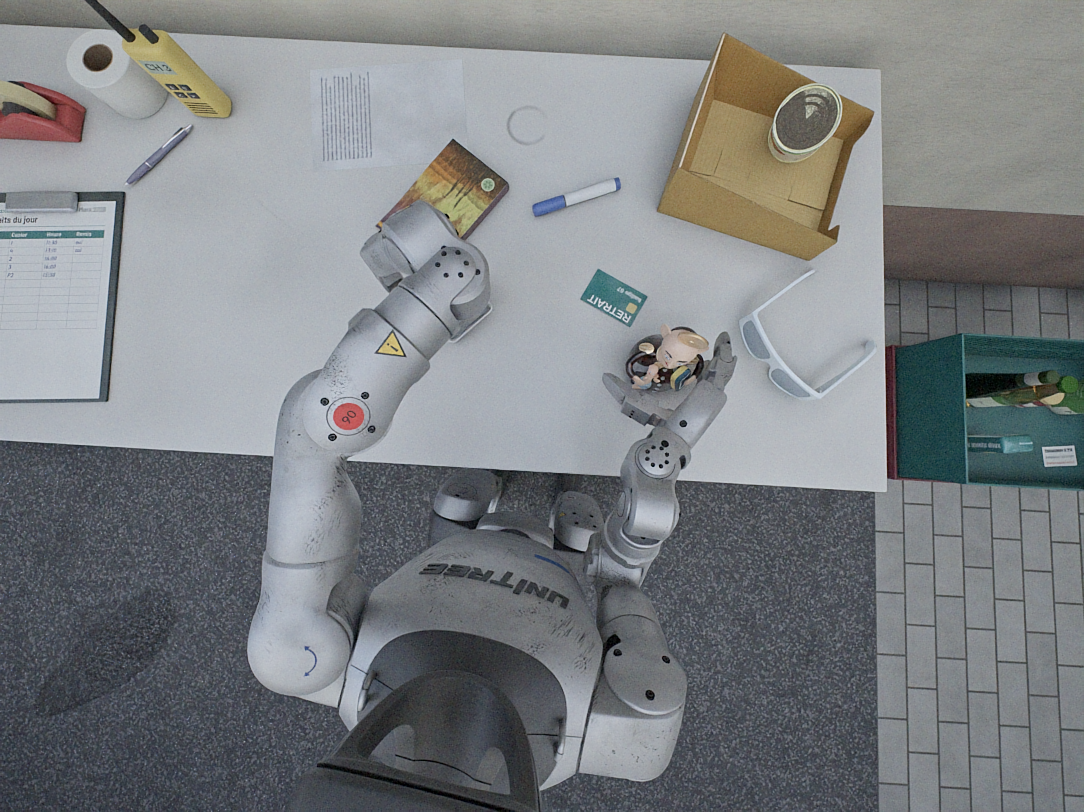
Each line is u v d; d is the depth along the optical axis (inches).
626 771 12.61
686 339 17.56
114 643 54.82
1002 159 34.25
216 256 24.43
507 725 9.40
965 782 53.08
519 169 24.88
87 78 22.91
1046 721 53.71
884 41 24.97
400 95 25.31
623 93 25.30
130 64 23.11
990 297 58.76
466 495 29.84
